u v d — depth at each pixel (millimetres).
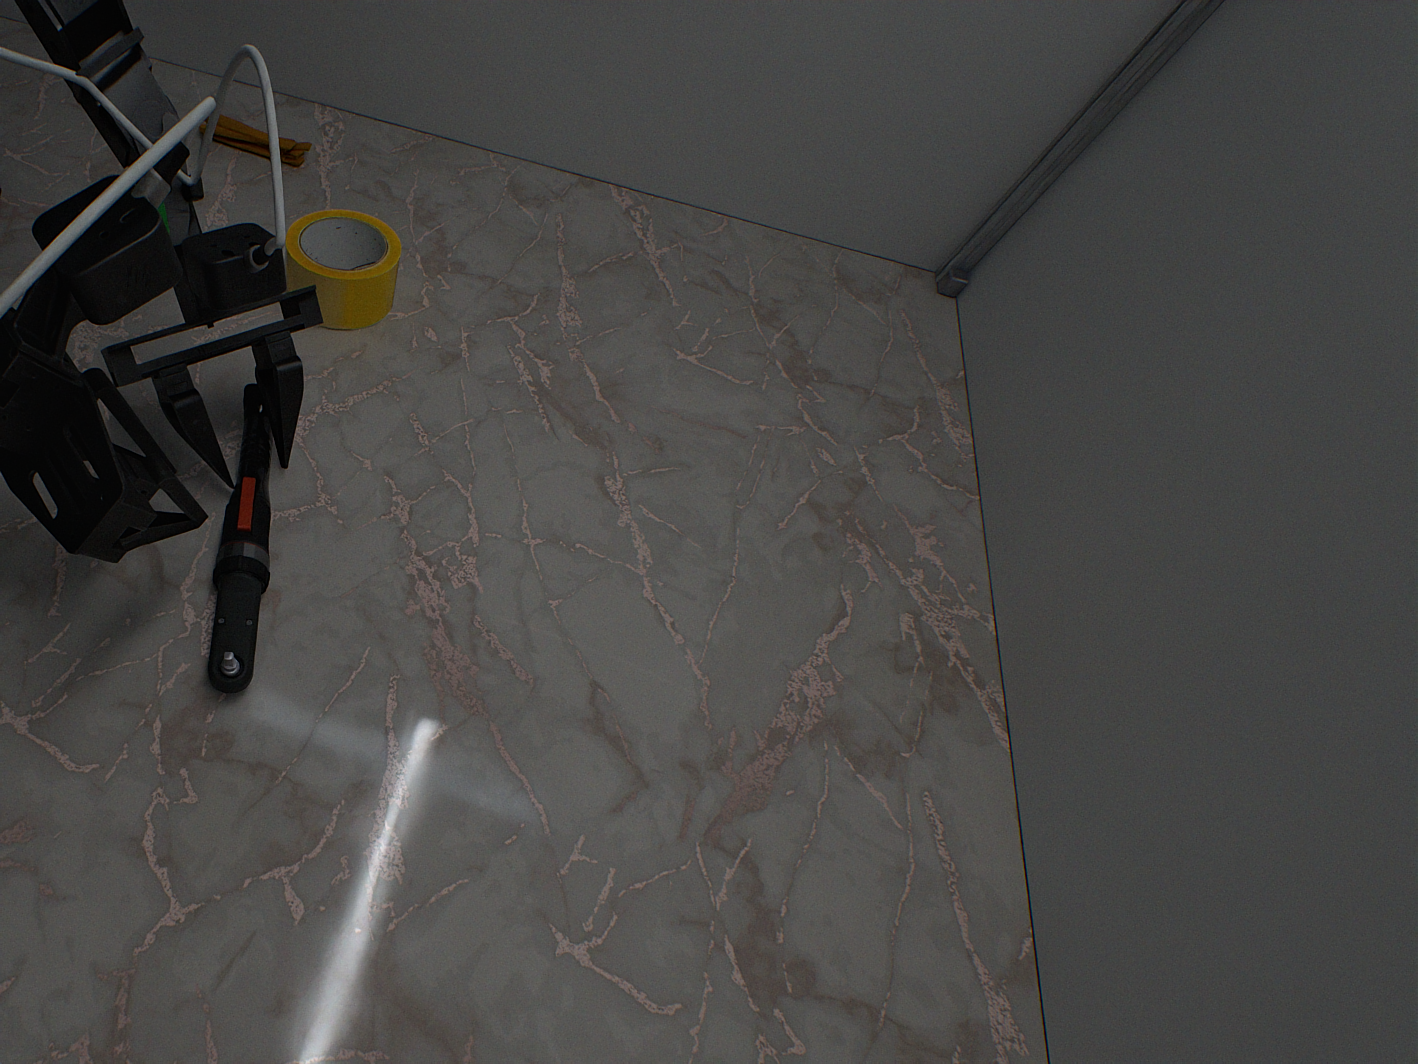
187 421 453
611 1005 367
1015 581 503
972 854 421
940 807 435
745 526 537
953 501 565
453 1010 361
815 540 535
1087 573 450
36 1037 342
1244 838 322
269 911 378
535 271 678
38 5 350
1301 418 362
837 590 513
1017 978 388
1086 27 555
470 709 445
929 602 513
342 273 576
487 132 769
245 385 574
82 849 387
